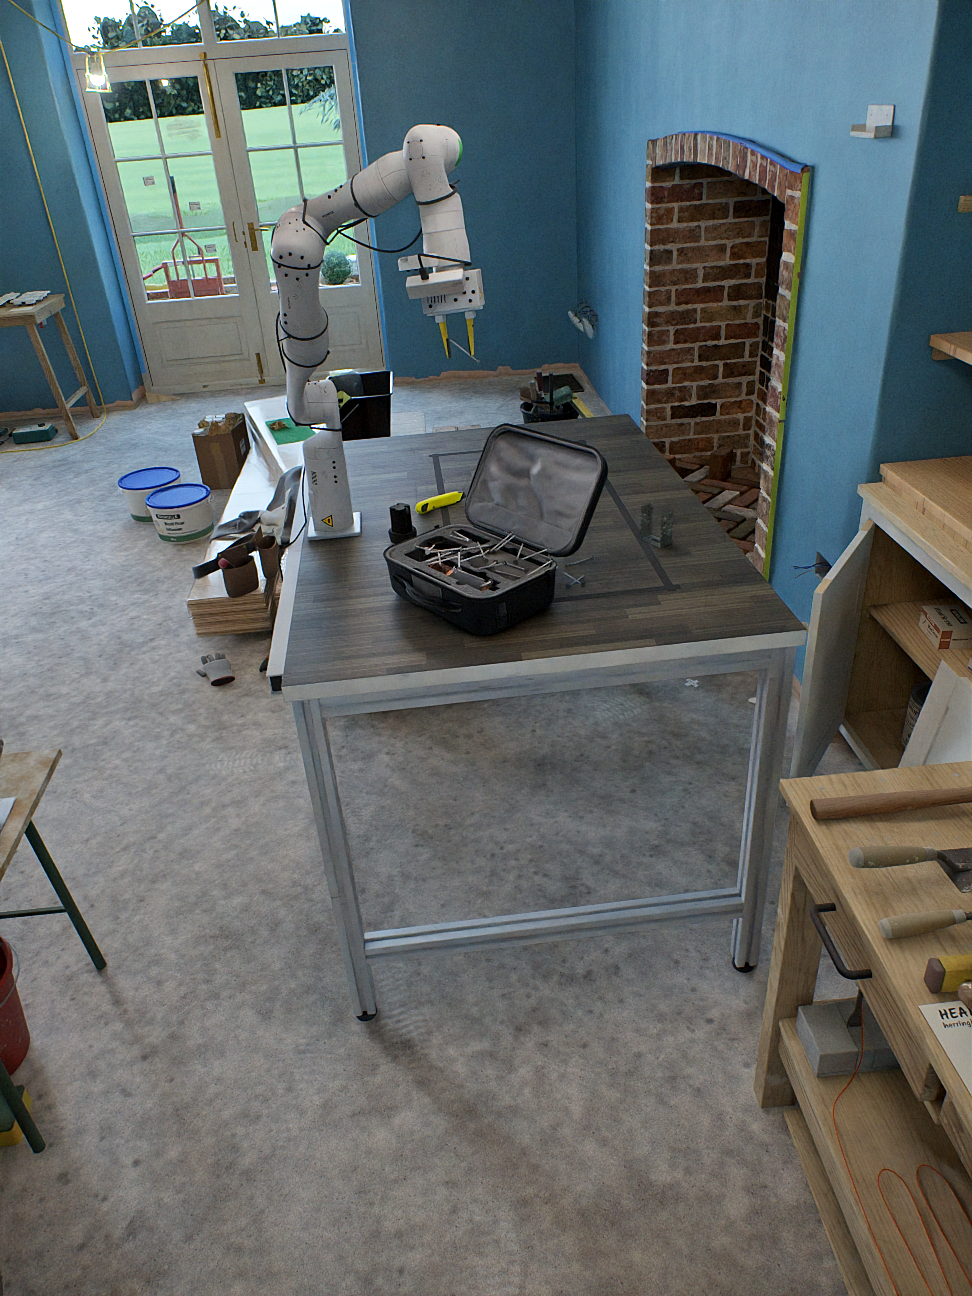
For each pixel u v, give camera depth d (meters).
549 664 1.654
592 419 2.796
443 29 5.614
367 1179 1.784
